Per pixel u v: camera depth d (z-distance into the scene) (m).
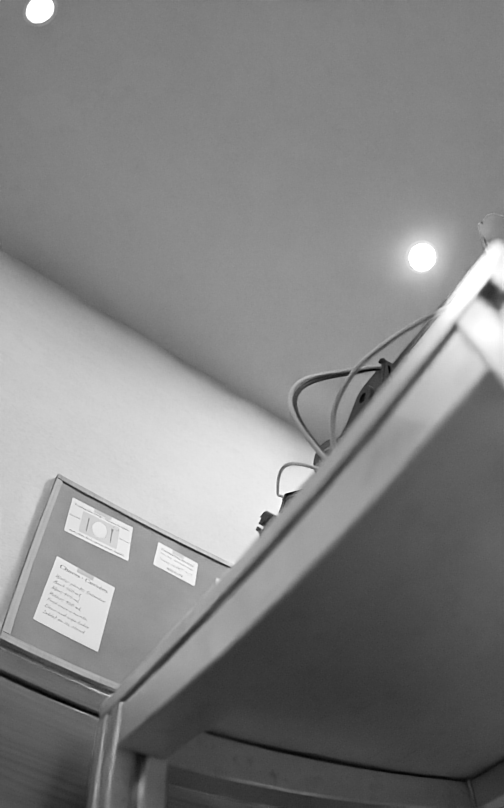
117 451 1.515
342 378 2.204
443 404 0.219
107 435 1.540
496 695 0.375
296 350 2.150
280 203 1.895
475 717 0.390
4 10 1.537
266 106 1.738
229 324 2.101
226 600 0.306
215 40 1.629
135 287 2.033
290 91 1.713
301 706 0.367
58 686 0.437
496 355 0.199
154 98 1.721
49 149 1.790
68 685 0.444
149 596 1.173
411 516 0.235
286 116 1.754
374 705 0.370
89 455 1.431
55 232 1.931
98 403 1.627
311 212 1.909
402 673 0.351
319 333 2.118
